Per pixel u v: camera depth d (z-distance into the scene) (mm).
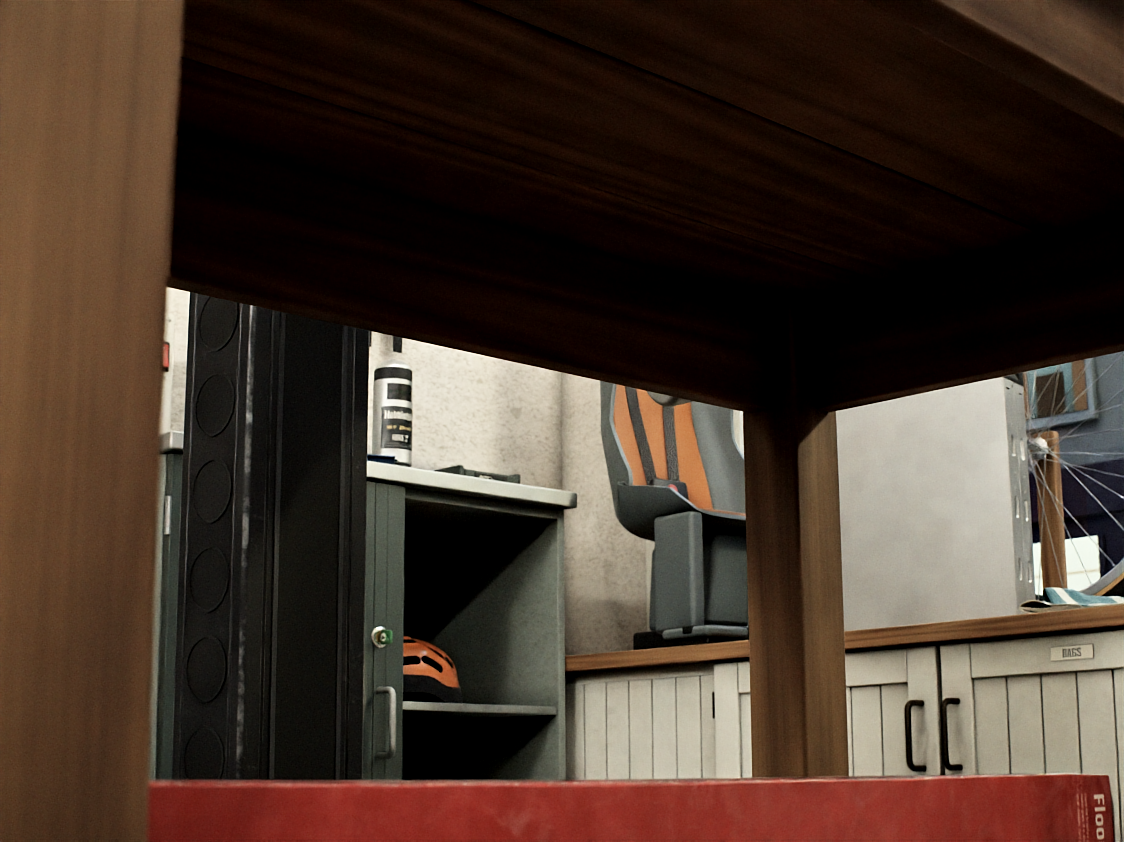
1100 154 1009
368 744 2761
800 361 1298
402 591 2860
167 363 2984
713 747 2871
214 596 1604
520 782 572
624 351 1200
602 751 3070
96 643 335
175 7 372
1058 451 3070
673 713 2952
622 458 3146
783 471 1283
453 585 3368
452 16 826
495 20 831
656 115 952
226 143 988
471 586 3325
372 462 2848
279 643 1600
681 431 3399
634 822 607
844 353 1286
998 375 1194
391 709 2754
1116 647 2313
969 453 2750
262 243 999
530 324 1140
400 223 1075
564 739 3087
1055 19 680
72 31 353
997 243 1181
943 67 886
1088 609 2337
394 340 3547
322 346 1697
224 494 1618
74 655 331
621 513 3152
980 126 967
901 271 1247
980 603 2695
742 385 1284
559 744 3077
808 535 1271
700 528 2994
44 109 345
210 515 1628
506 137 984
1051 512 3045
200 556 1629
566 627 3774
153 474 350
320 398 1685
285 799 502
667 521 3037
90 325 345
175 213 960
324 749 1623
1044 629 2385
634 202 1100
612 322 1196
